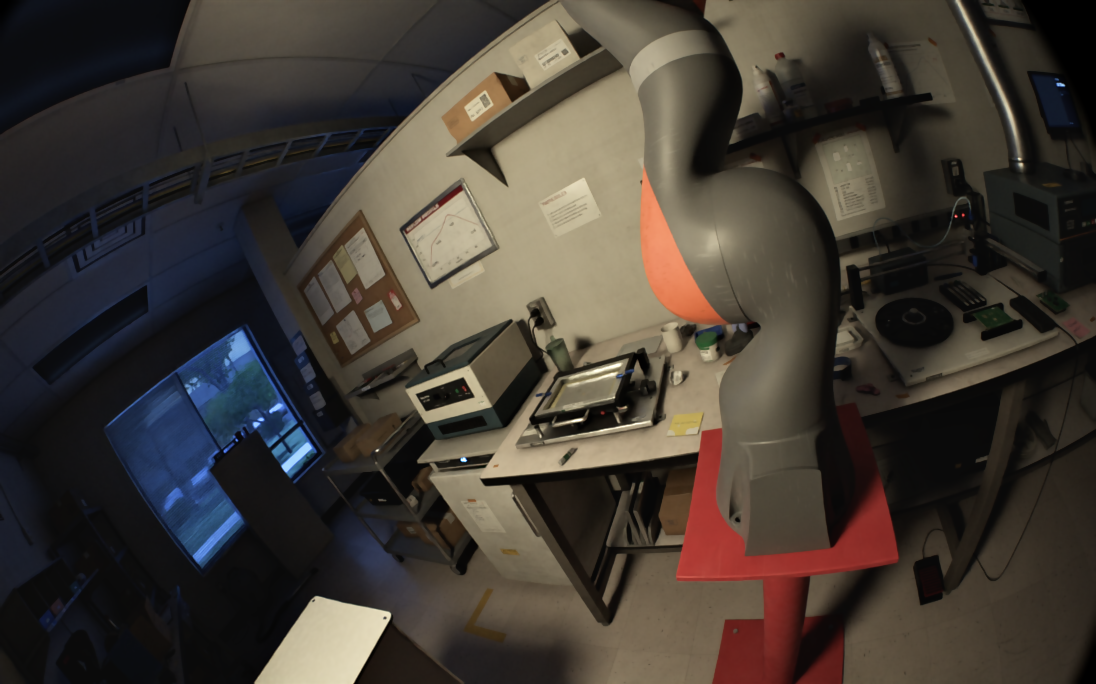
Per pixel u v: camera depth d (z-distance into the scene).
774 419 0.365
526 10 1.635
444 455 1.467
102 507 1.797
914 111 0.479
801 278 0.277
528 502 1.116
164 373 2.573
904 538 0.808
